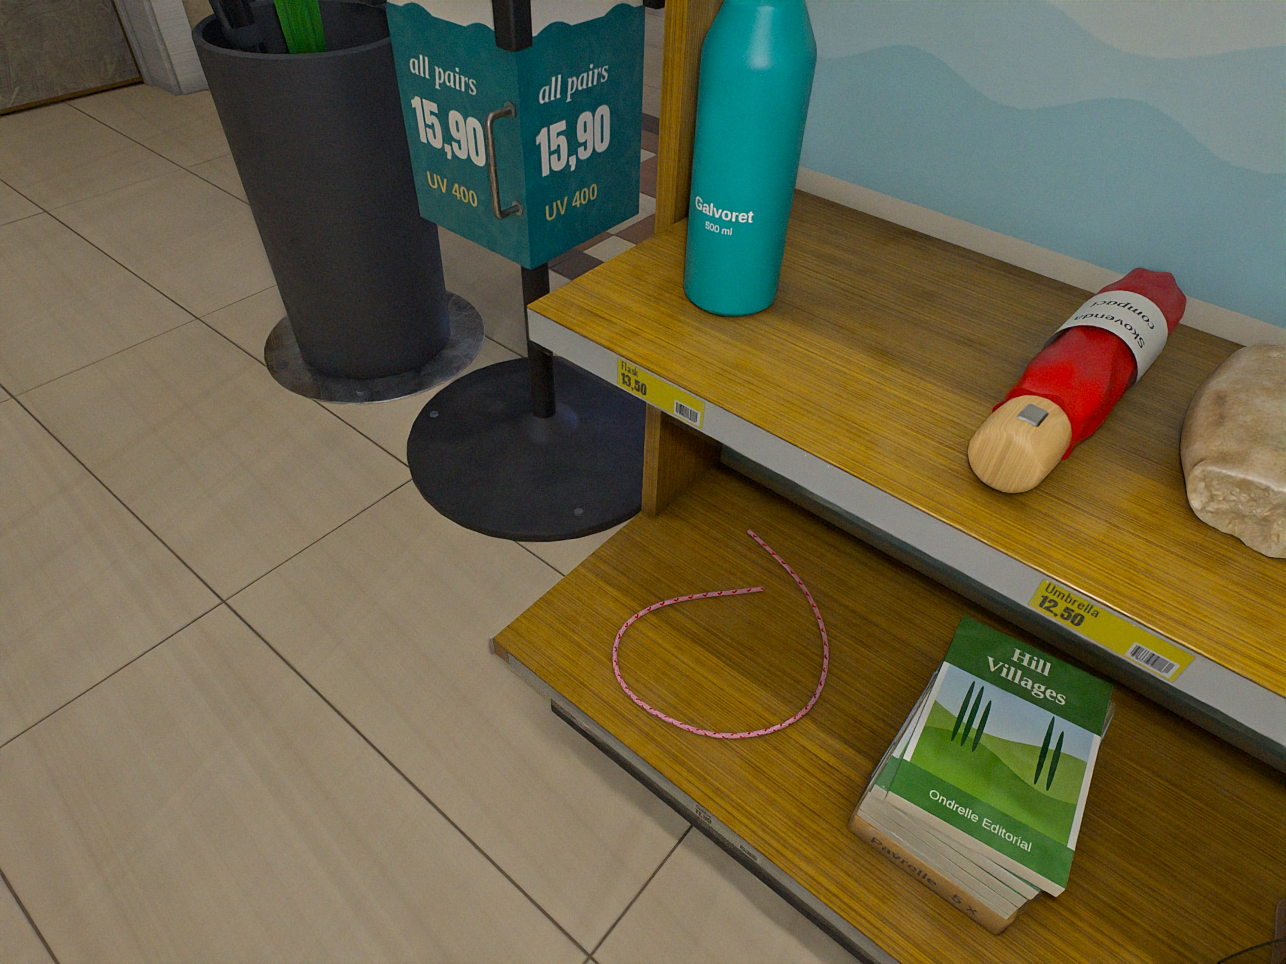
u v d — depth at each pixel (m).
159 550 1.062
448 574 1.049
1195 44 0.491
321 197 1.108
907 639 0.806
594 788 0.849
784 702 0.750
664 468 0.872
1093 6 0.513
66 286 1.517
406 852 0.796
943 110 0.604
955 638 0.684
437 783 0.847
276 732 0.882
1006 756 0.608
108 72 2.216
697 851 0.805
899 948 0.603
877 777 0.628
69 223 1.691
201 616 0.991
